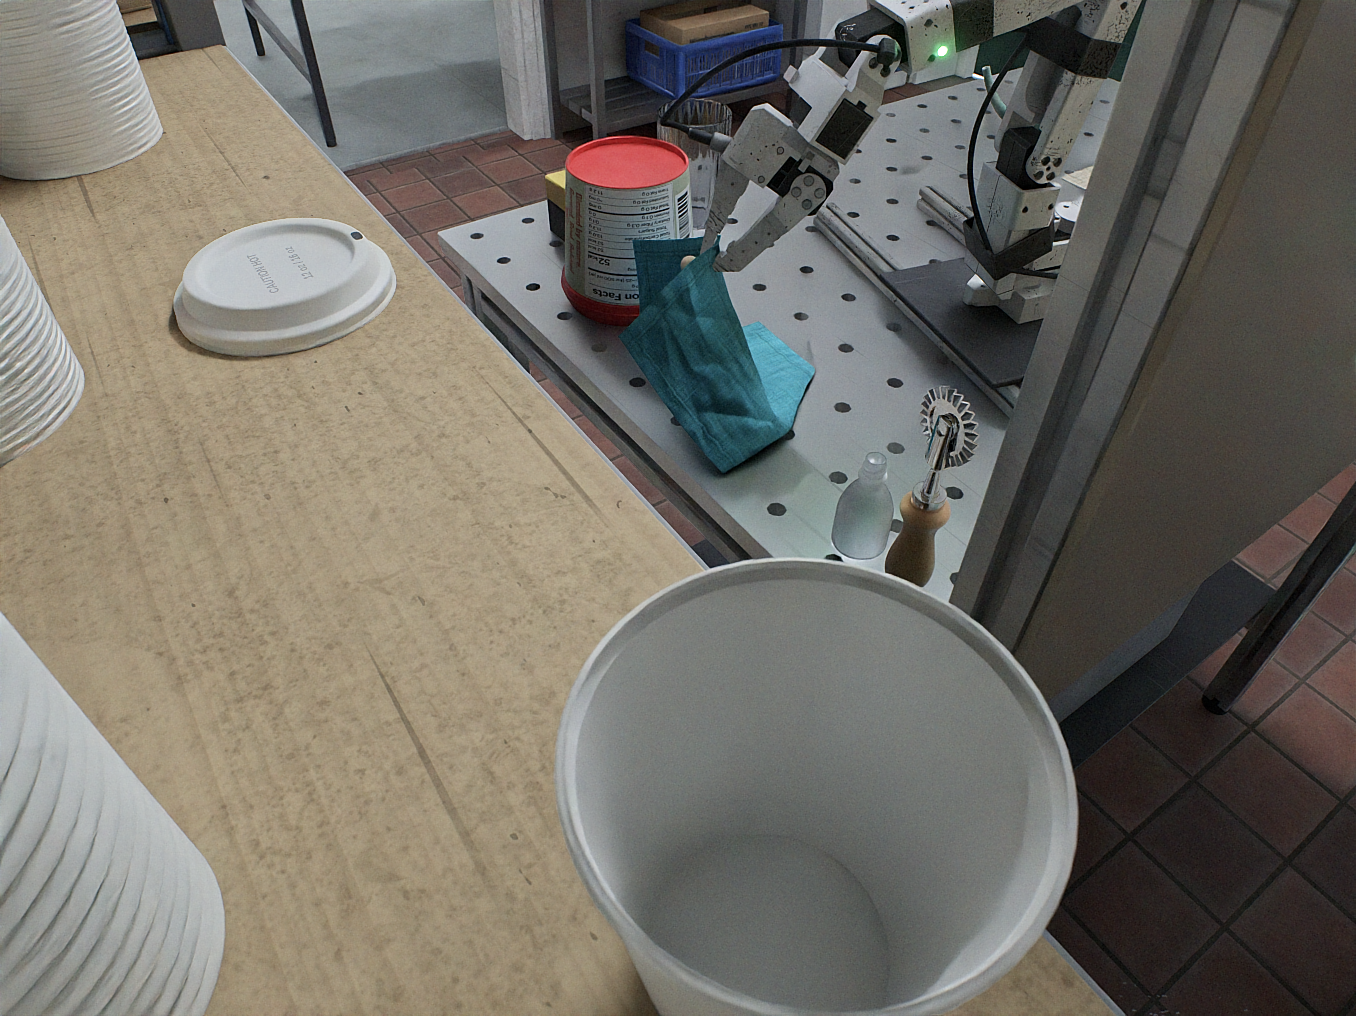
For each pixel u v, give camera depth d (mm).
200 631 266
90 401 343
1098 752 1318
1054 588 364
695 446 618
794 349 702
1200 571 513
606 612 274
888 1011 112
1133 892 1170
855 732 189
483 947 204
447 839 222
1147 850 1211
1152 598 478
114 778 168
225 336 362
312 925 206
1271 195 257
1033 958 203
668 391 605
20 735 140
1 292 300
